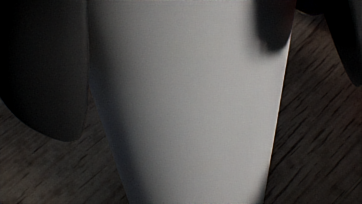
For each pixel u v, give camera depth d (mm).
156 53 97
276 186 233
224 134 123
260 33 100
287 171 236
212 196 148
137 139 127
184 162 131
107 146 247
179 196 147
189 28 92
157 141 124
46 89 78
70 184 239
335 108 251
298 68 263
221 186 145
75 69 76
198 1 87
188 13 89
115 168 241
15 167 244
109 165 242
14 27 76
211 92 108
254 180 156
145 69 102
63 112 81
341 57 109
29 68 77
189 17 89
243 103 116
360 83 91
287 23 109
